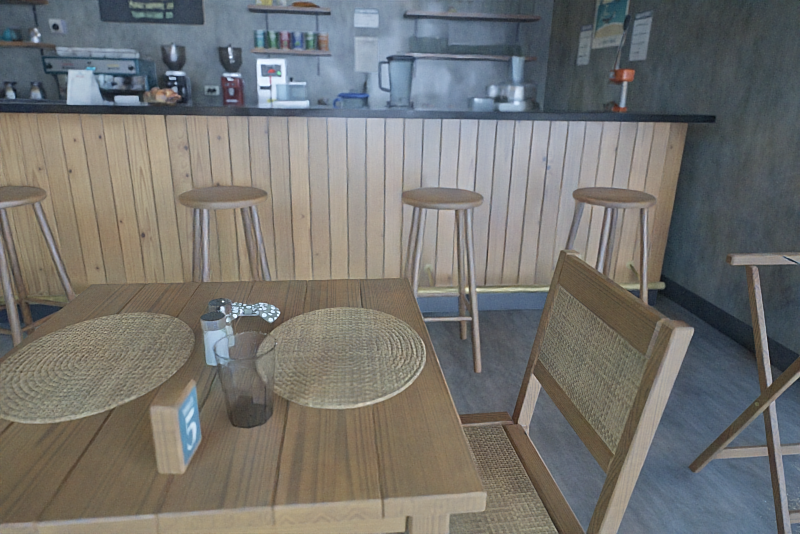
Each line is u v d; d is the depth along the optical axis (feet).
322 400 2.628
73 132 8.229
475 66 16.596
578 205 8.055
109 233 8.772
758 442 6.394
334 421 2.499
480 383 7.537
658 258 10.081
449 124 8.849
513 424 4.202
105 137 8.306
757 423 6.762
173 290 4.018
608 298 3.185
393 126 8.754
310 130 8.625
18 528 1.885
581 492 5.538
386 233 9.313
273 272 9.304
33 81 14.843
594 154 9.299
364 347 3.168
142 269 9.022
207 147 8.526
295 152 8.705
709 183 9.533
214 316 2.899
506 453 3.830
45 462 2.191
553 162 9.261
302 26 15.681
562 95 15.726
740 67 8.752
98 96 8.177
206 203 6.728
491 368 7.946
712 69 9.407
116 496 2.021
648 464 5.975
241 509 1.975
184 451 2.137
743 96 8.698
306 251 9.250
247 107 7.852
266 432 2.410
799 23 7.621
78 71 7.943
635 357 2.905
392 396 2.708
